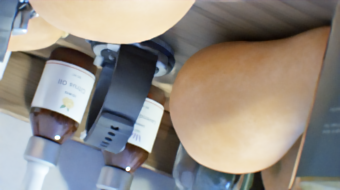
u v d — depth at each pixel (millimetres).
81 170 601
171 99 422
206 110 399
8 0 320
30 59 587
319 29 367
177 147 619
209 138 401
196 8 408
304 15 375
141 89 447
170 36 460
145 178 619
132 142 550
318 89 211
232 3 388
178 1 264
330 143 198
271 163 415
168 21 272
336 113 200
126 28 266
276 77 376
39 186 527
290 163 476
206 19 418
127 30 268
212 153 405
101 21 262
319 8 362
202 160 413
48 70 539
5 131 584
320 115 205
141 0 256
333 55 211
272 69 378
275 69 377
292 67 370
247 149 398
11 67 581
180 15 275
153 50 465
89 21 263
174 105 415
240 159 403
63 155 598
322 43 360
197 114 402
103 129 449
